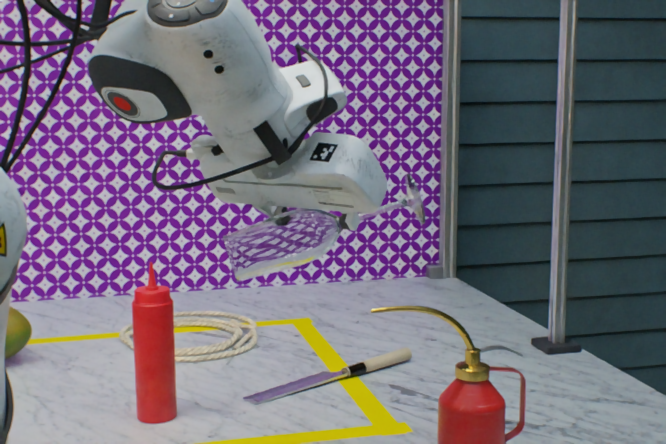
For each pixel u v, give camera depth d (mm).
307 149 917
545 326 2414
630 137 2378
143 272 1865
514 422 1184
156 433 1154
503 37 2259
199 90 815
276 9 1845
